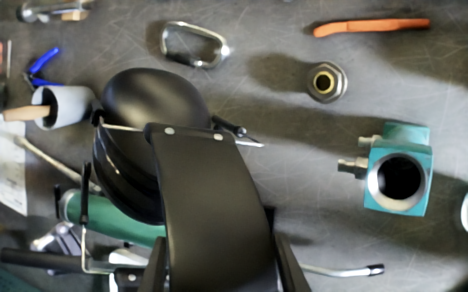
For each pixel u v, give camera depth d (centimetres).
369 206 34.5
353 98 51.1
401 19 46.7
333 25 49.8
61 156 76.0
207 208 15.7
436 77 46.1
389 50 48.1
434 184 48.2
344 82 48.8
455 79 45.1
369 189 34.2
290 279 13.3
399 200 34.4
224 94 58.9
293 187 56.7
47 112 63.2
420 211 32.5
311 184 55.5
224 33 57.3
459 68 44.6
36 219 83.3
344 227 54.4
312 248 56.9
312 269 48.1
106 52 67.1
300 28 52.6
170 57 60.1
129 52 65.0
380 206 34.0
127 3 63.7
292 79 54.2
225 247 14.8
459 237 47.5
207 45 58.8
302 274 13.3
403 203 33.6
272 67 55.2
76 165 74.5
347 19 49.7
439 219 48.5
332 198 54.5
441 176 47.6
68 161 75.3
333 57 51.4
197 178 16.8
